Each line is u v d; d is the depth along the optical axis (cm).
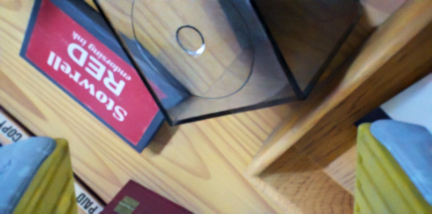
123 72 38.1
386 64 29.6
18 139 49.0
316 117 28.5
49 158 11.1
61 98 45.6
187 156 42.2
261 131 37.3
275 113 35.8
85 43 38.3
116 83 39.1
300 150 35.7
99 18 37.2
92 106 41.7
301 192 34.0
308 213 33.4
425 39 27.9
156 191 46.4
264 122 36.7
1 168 10.8
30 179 10.3
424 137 11.2
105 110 41.3
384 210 10.6
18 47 44.6
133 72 37.6
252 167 32.8
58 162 11.4
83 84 40.8
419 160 10.3
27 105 48.4
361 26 29.8
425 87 28.9
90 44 38.1
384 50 24.7
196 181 43.3
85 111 45.0
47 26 39.2
